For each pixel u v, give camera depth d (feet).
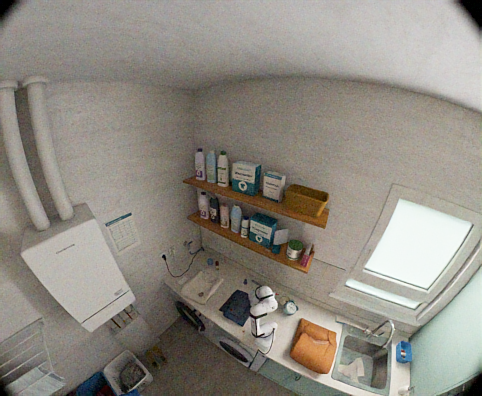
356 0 0.522
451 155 1.480
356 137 2.416
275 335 3.431
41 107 1.281
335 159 2.775
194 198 5.394
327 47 1.272
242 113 3.507
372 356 2.849
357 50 1.149
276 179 3.149
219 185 4.039
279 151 3.369
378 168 2.360
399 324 2.738
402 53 0.867
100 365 3.135
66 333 2.336
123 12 0.698
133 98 2.826
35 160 1.659
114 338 3.608
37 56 0.721
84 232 2.026
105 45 1.089
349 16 0.703
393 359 2.259
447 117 1.345
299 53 1.561
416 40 0.605
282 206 3.171
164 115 3.597
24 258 1.244
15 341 1.174
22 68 0.738
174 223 4.922
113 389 2.745
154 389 3.494
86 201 2.630
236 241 3.996
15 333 1.247
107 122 2.569
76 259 1.952
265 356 3.255
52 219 1.971
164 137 3.811
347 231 3.076
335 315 3.766
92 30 0.776
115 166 2.994
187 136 4.410
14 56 0.500
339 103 2.365
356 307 3.416
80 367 2.535
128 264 3.798
